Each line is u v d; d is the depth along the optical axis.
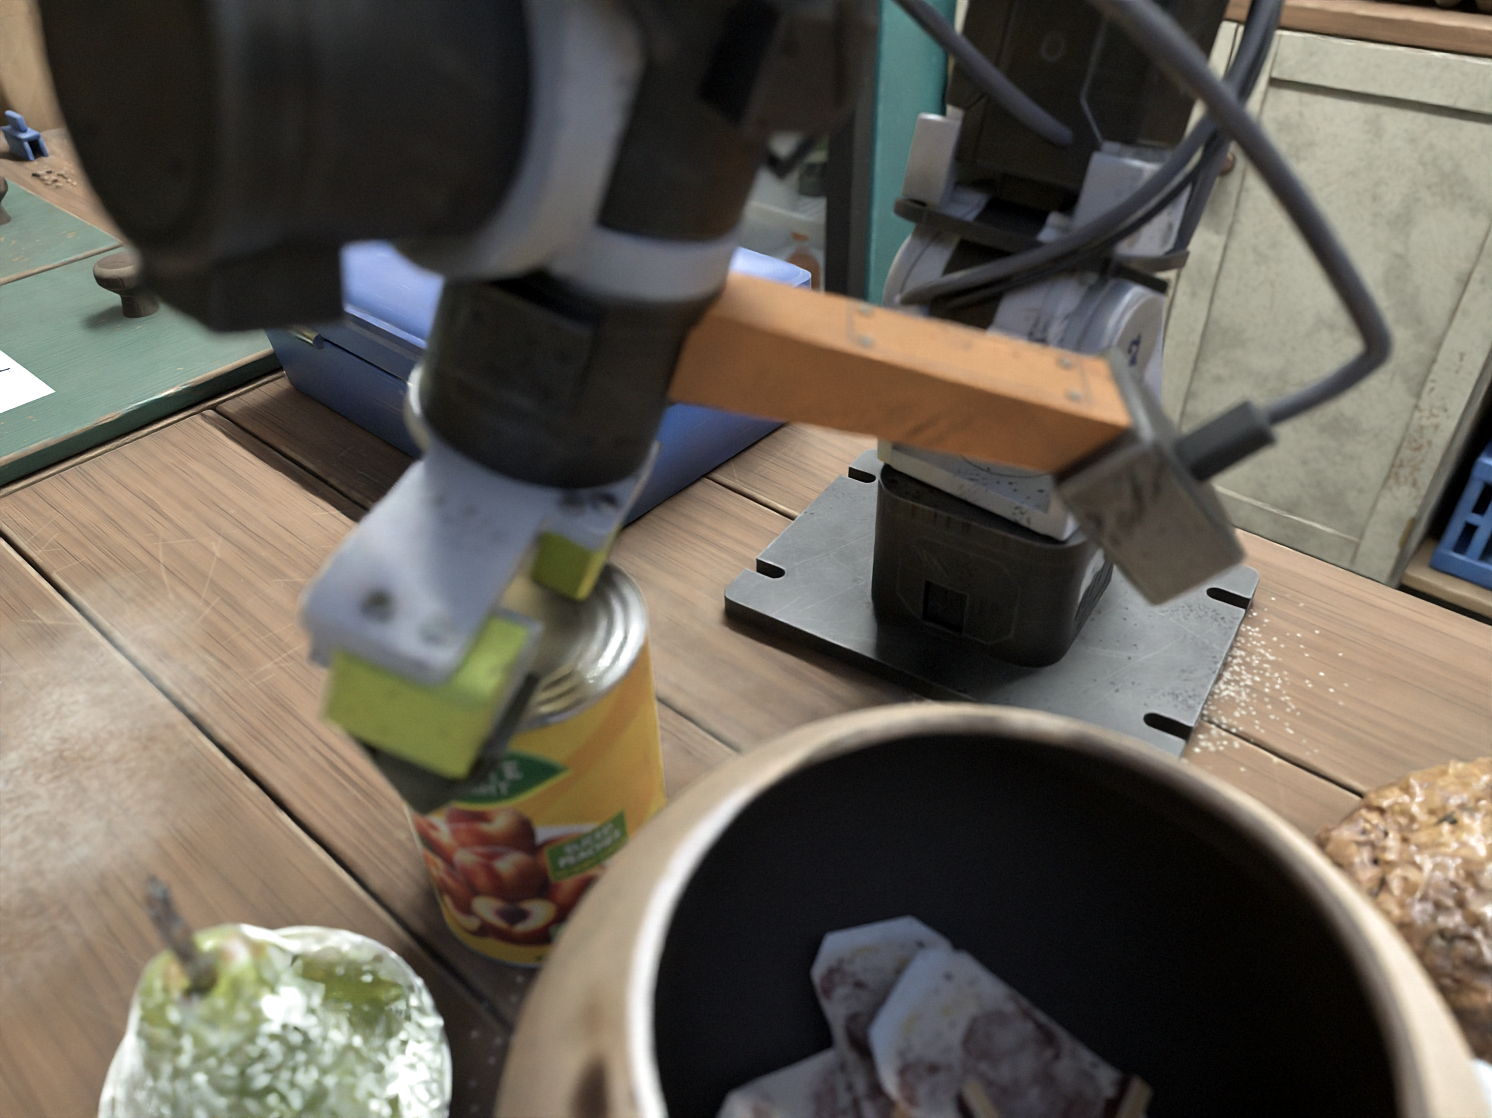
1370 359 0.220
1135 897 0.276
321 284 0.161
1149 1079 0.275
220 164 0.131
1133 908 0.277
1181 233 0.358
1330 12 1.372
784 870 0.287
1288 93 1.446
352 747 0.398
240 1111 0.224
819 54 0.178
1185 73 0.193
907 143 1.774
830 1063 0.268
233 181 0.132
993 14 0.319
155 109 0.138
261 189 0.135
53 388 0.581
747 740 0.396
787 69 0.175
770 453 0.542
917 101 1.748
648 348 0.217
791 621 0.430
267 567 0.481
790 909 0.292
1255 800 0.369
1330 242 0.207
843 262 1.793
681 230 0.200
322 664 0.222
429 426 0.234
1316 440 1.647
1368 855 0.321
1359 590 0.451
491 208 0.167
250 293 0.153
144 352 0.611
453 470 0.226
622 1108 0.167
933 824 0.289
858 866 0.294
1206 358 1.699
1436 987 0.289
